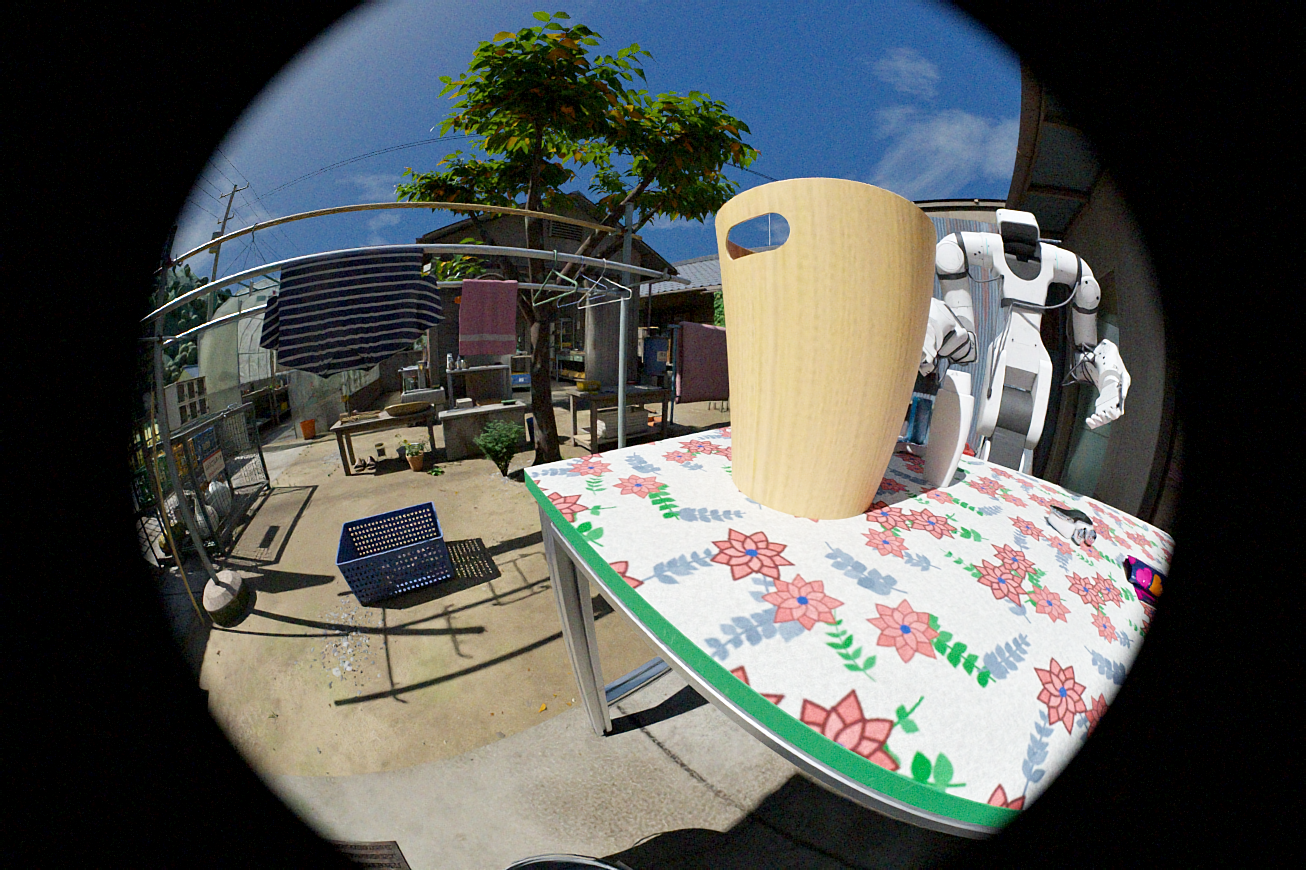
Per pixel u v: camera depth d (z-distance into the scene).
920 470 0.387
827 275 0.192
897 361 0.203
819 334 0.212
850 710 0.089
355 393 3.626
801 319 0.217
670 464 0.400
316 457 2.038
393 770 0.252
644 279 6.757
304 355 0.477
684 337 3.208
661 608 0.169
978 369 1.582
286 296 0.377
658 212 2.533
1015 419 0.436
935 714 0.066
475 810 0.252
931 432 0.341
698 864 0.189
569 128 1.177
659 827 0.303
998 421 0.481
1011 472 0.358
